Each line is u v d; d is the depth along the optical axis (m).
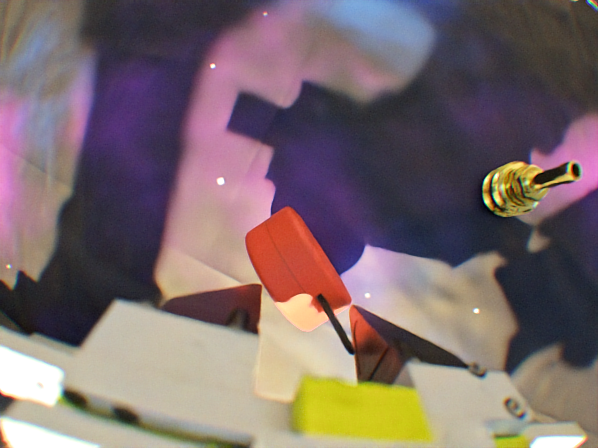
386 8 0.214
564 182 0.131
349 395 0.063
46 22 0.242
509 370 0.192
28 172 0.232
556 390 0.188
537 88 0.201
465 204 0.202
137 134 0.224
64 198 0.226
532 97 0.201
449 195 0.203
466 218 0.201
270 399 0.068
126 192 0.221
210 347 0.078
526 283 0.195
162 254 0.216
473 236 0.200
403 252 0.203
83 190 0.225
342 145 0.210
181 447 0.052
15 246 0.229
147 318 0.080
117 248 0.220
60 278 0.223
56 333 0.221
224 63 0.221
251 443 0.060
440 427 0.071
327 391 0.063
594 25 0.199
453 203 0.202
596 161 0.194
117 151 0.224
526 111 0.201
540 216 0.197
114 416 0.057
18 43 0.244
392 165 0.207
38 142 0.233
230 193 0.215
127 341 0.071
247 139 0.216
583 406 0.185
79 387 0.054
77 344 0.219
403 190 0.206
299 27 0.218
